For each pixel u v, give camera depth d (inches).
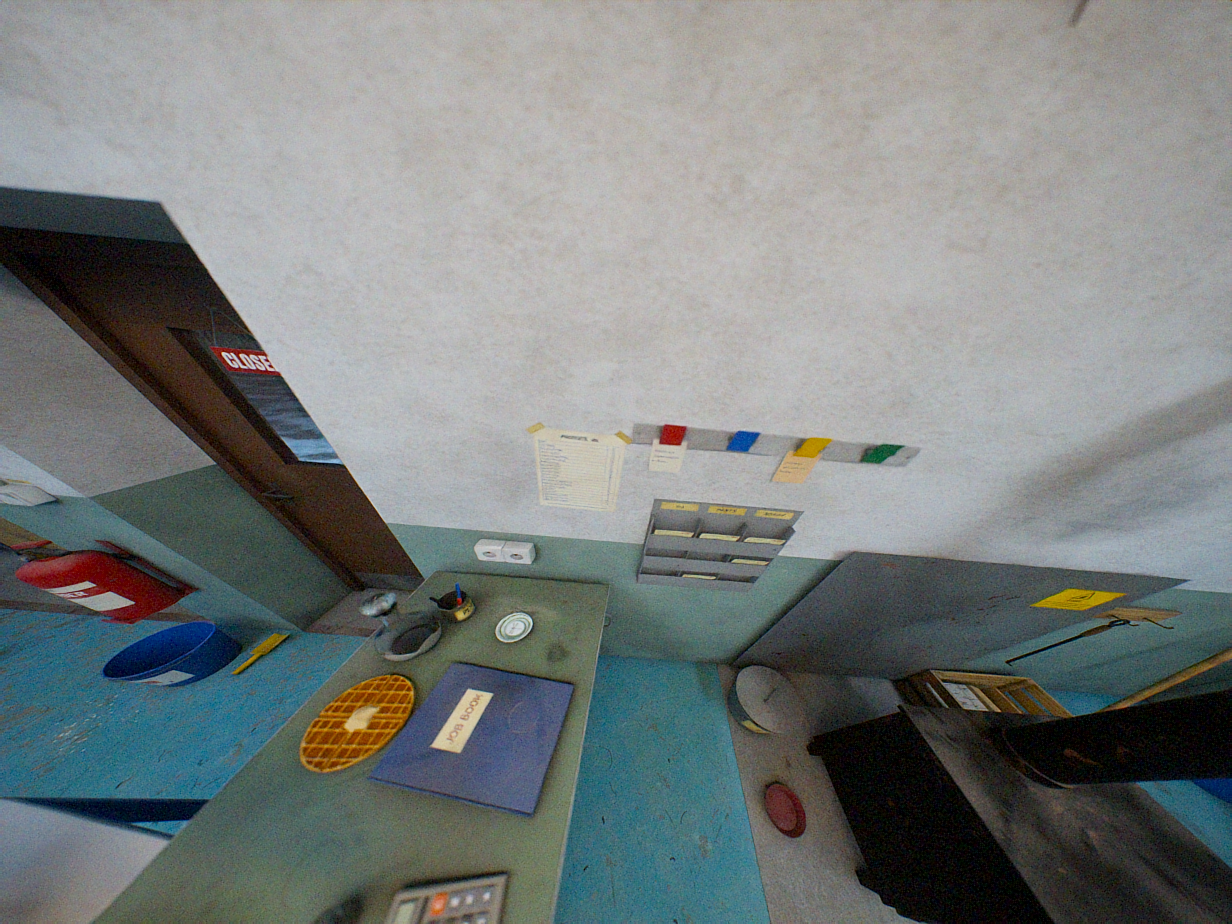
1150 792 46.06
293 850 16.97
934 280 16.16
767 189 14.12
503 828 18.40
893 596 36.66
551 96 12.57
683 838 37.61
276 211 15.54
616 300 17.53
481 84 12.44
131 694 46.56
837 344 18.56
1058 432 21.87
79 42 12.22
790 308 17.37
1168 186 13.44
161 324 30.56
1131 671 51.73
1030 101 12.06
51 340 29.53
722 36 11.40
